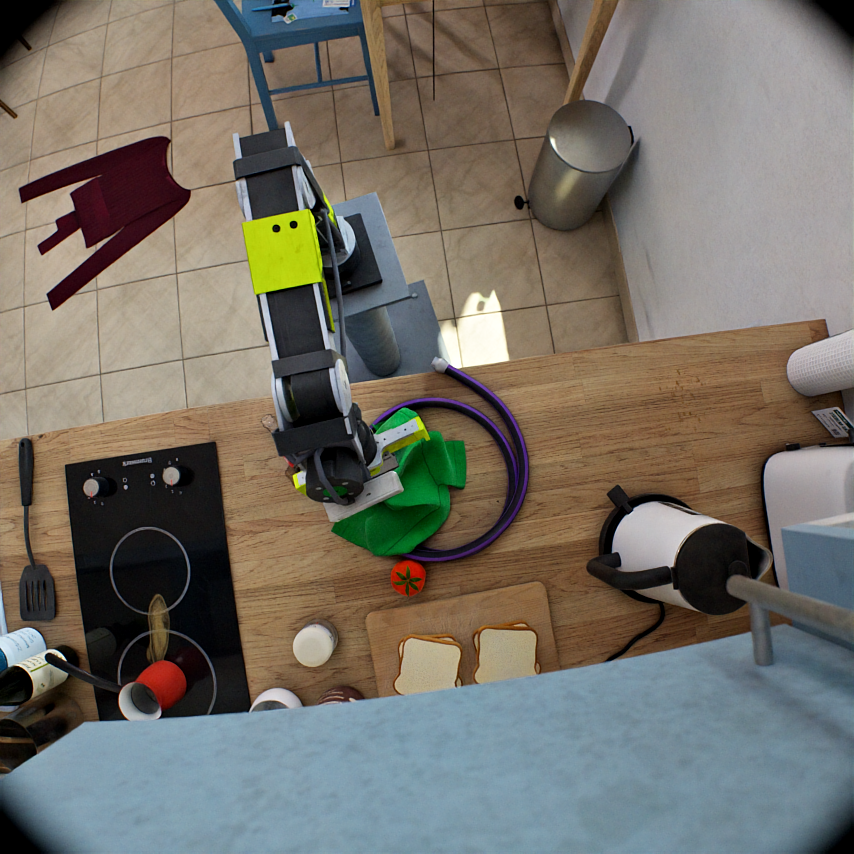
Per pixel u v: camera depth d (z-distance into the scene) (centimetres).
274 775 21.1
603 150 141.6
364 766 21.2
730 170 105.5
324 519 83.5
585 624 82.0
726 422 84.7
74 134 185.8
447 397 85.2
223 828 17.4
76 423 175.6
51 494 83.9
